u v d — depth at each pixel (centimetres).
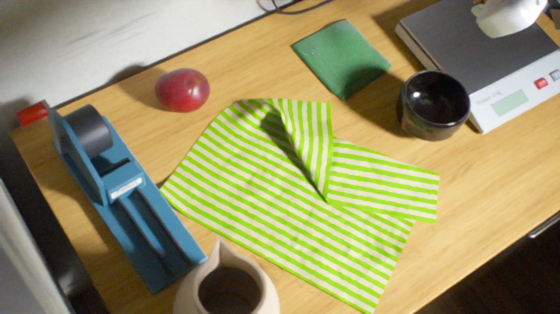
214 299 95.2
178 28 113.3
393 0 129.0
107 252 97.6
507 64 119.0
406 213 106.0
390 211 105.8
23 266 29.7
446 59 117.9
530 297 193.4
